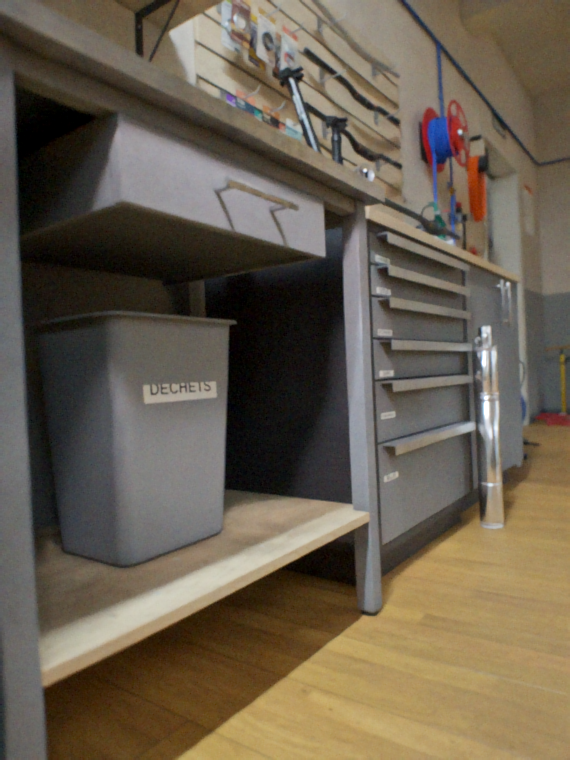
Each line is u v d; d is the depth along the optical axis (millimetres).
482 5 3443
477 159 3435
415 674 935
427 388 1552
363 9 2436
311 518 1120
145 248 944
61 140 737
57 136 797
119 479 866
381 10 2585
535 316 4970
